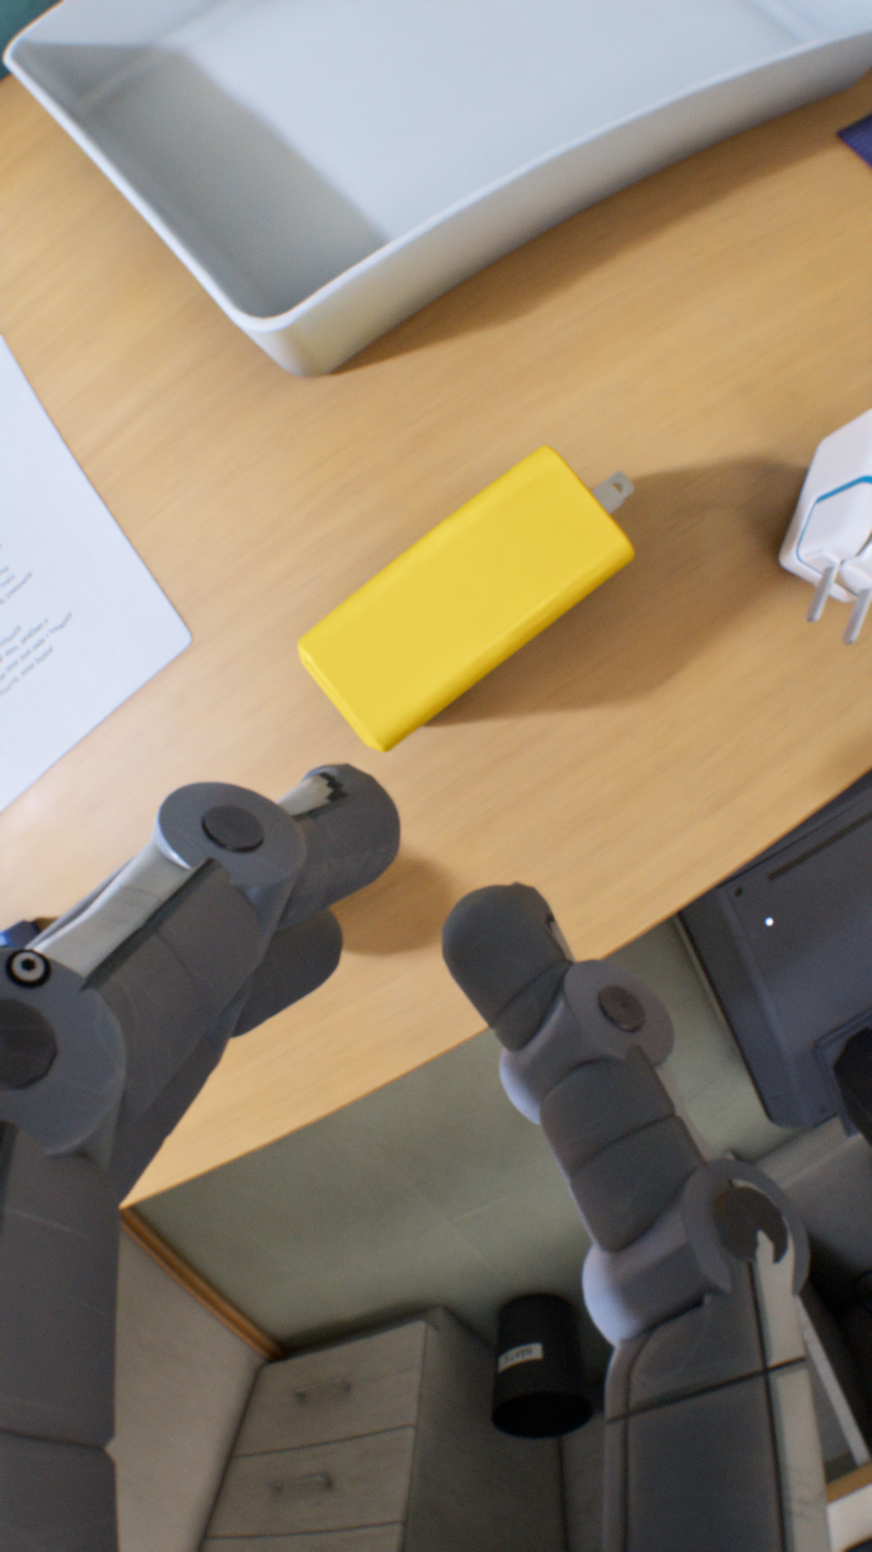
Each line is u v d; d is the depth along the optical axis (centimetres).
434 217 14.1
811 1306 84.4
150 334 19.7
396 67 17.5
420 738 20.8
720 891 85.0
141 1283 116.7
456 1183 121.8
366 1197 123.7
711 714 20.1
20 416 20.2
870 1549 43.1
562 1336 111.9
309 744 21.0
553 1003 8.8
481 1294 125.7
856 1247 106.5
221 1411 105.5
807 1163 107.9
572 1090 8.0
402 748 20.8
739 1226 6.1
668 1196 6.6
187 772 21.4
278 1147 123.5
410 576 14.3
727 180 17.7
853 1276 107.6
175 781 21.5
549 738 20.5
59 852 22.1
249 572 20.5
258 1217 126.5
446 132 17.9
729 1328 5.1
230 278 18.9
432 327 19.2
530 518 14.0
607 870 20.9
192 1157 23.4
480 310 19.0
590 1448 110.7
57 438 20.3
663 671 20.0
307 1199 124.8
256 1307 130.9
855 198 17.3
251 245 18.8
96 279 19.5
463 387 19.4
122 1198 5.9
